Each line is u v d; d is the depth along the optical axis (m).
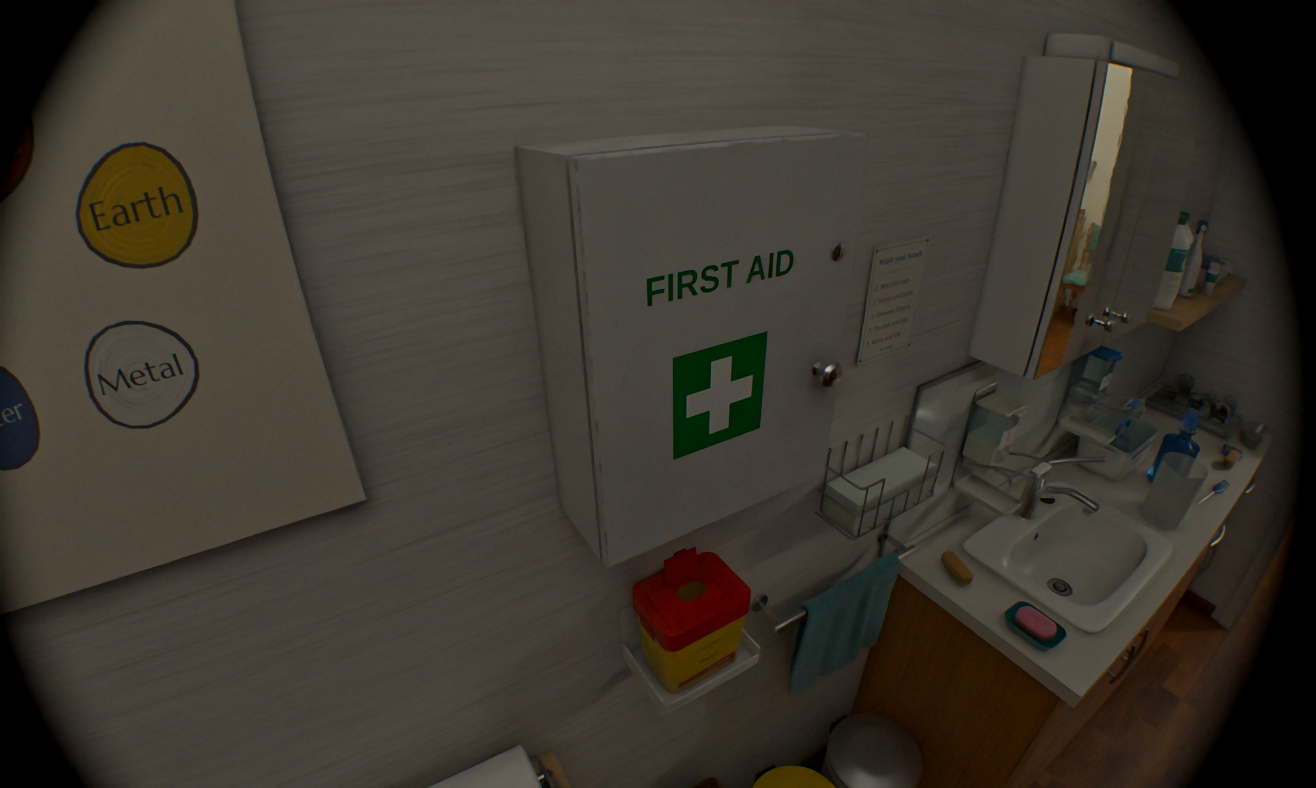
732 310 0.626
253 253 0.485
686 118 0.670
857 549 1.311
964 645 1.292
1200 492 1.535
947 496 1.427
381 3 0.476
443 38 0.513
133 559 0.527
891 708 1.573
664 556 0.975
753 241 0.602
